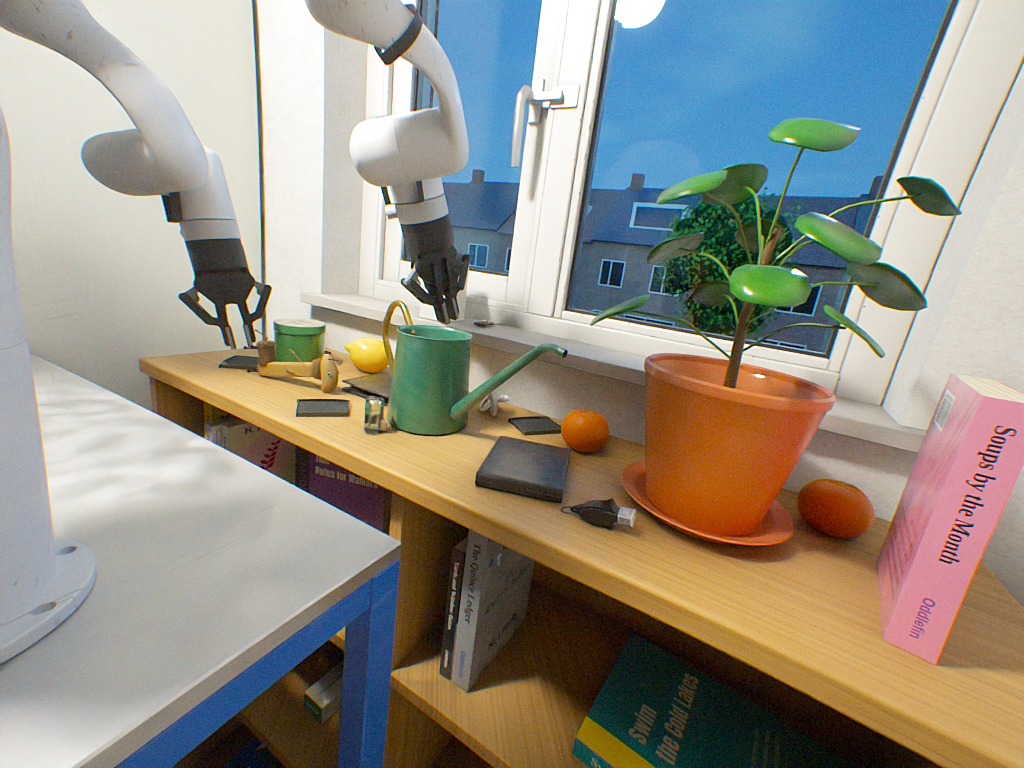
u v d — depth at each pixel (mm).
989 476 289
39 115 715
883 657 316
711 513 415
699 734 525
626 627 695
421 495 457
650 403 445
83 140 757
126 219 820
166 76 826
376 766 414
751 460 387
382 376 751
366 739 389
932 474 336
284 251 1012
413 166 539
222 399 624
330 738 764
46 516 267
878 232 579
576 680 593
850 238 336
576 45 722
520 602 645
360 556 343
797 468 568
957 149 531
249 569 316
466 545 538
